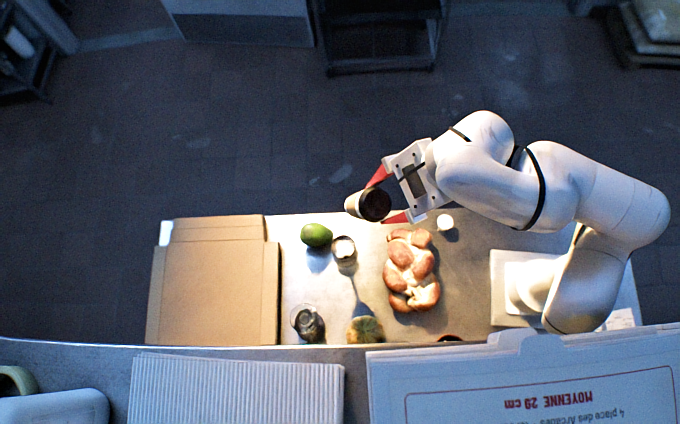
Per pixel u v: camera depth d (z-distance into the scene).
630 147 1.984
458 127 0.480
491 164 0.426
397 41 2.308
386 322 0.936
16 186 2.200
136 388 0.409
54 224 2.092
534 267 0.866
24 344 0.460
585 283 0.478
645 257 1.791
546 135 2.039
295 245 1.015
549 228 0.427
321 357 0.433
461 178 0.435
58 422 0.339
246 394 0.401
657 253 1.793
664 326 0.368
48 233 2.080
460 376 0.307
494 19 2.316
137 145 2.212
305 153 2.112
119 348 0.451
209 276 0.960
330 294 0.968
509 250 0.969
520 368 0.305
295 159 2.103
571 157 0.436
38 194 2.166
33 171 2.223
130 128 2.256
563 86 2.130
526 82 2.154
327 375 0.400
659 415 0.281
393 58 2.087
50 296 1.957
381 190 0.673
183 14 2.185
